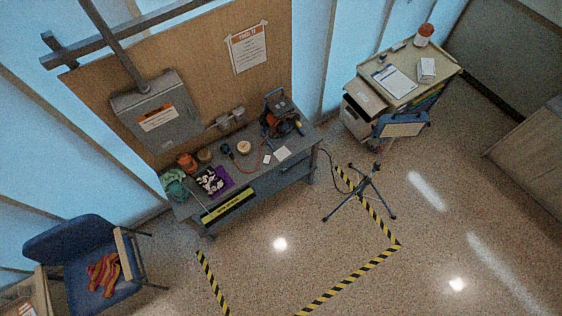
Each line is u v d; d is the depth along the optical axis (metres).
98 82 1.397
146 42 1.371
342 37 2.299
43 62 1.186
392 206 2.811
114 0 1.256
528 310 2.380
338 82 2.804
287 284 2.552
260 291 2.539
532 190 2.755
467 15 3.048
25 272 2.449
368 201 2.845
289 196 2.910
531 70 2.789
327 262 2.616
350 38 2.367
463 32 3.172
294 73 2.325
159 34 1.375
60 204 2.046
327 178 2.975
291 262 2.631
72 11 1.208
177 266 2.669
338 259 2.622
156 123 1.635
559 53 2.541
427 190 2.864
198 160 2.218
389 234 2.695
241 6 1.493
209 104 1.926
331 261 2.618
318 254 2.650
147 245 2.768
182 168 2.124
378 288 2.502
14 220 1.934
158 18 1.292
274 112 1.940
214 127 2.145
